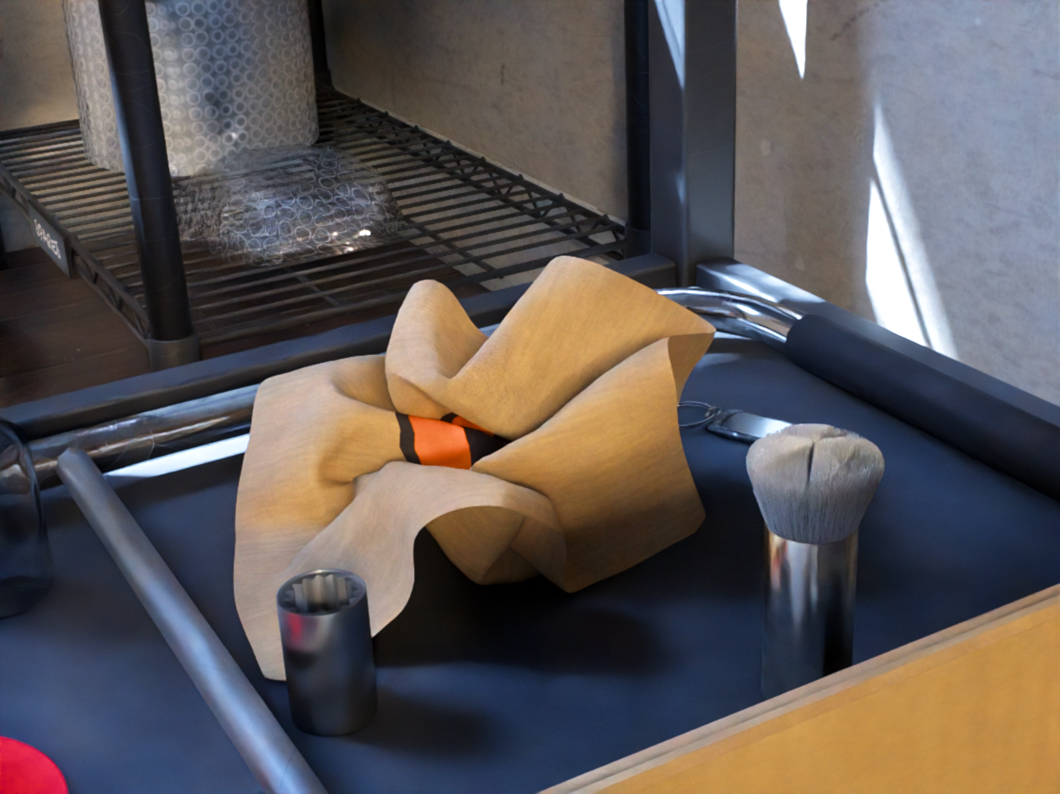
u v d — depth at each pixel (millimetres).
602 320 640
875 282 899
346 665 512
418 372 628
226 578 618
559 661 555
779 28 920
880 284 896
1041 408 719
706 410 739
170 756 516
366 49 1467
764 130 957
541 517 551
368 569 575
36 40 1433
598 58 1107
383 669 556
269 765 467
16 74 1435
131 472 707
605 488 599
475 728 522
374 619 560
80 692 552
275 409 672
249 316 1292
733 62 884
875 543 620
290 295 1333
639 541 610
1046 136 761
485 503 542
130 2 821
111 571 627
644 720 521
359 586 519
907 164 852
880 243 887
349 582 522
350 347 833
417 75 1381
